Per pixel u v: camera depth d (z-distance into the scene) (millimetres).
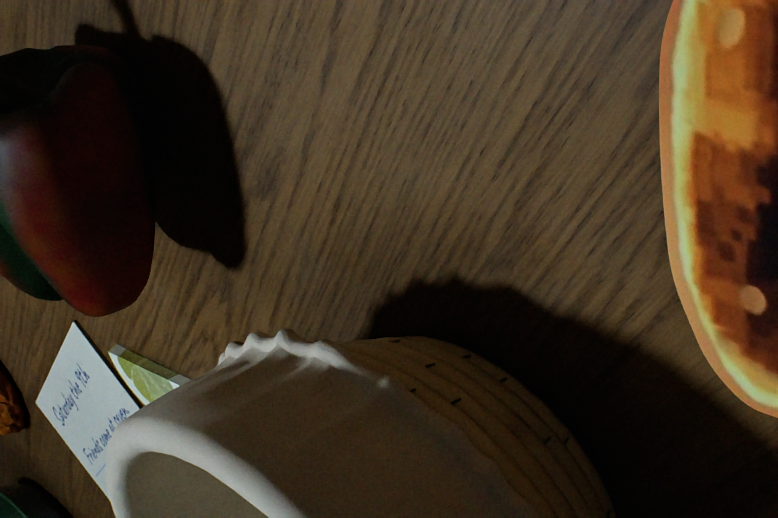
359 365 300
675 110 218
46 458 732
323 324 395
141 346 519
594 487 324
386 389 291
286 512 266
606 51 251
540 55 265
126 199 374
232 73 356
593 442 325
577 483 316
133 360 522
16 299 611
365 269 360
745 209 219
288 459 274
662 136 224
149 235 391
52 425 683
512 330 325
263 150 366
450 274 331
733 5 197
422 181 319
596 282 291
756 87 203
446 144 304
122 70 383
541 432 316
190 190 413
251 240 400
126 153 370
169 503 365
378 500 270
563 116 270
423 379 314
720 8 200
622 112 257
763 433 276
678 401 292
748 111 207
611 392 308
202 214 415
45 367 634
